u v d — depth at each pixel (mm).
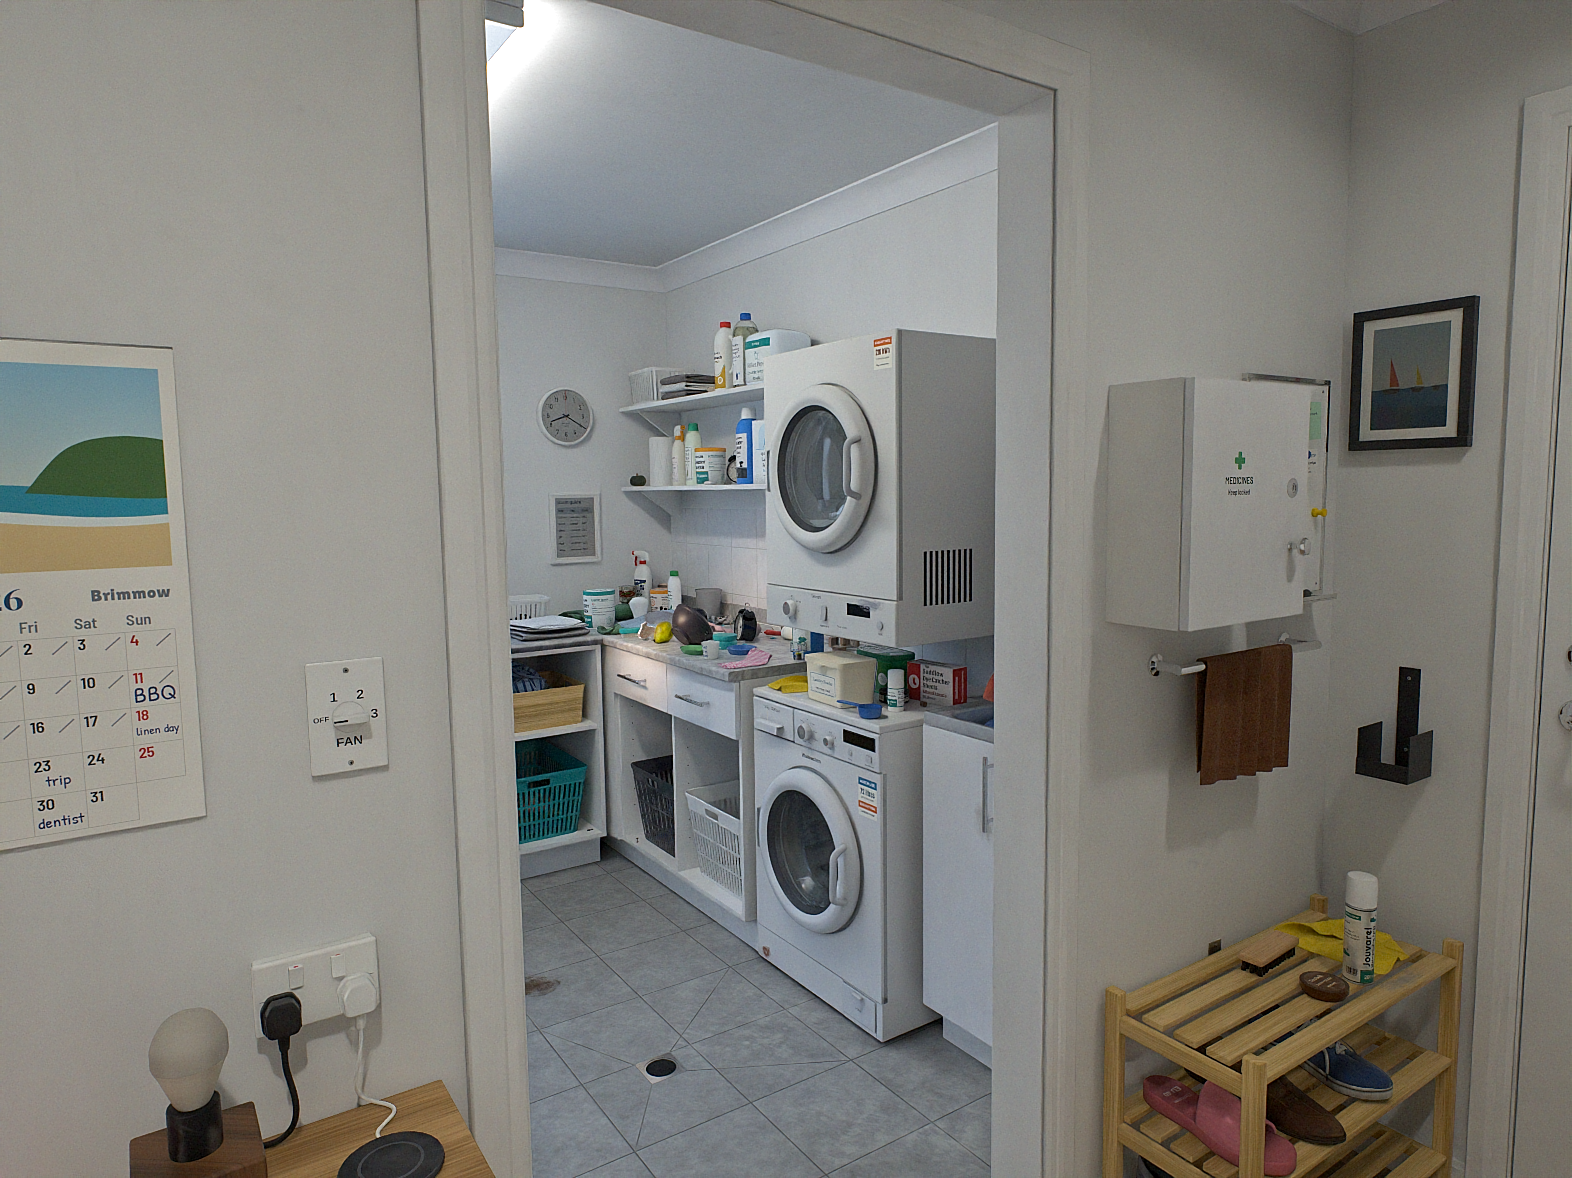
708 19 1268
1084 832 1697
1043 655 1612
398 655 1040
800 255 3624
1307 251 1956
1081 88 1534
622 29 2114
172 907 940
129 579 898
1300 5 1866
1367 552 2041
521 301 4145
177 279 906
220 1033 869
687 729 3390
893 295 3212
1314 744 2108
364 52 980
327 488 990
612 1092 2376
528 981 2919
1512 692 1828
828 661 2677
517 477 4189
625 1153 2157
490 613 1078
